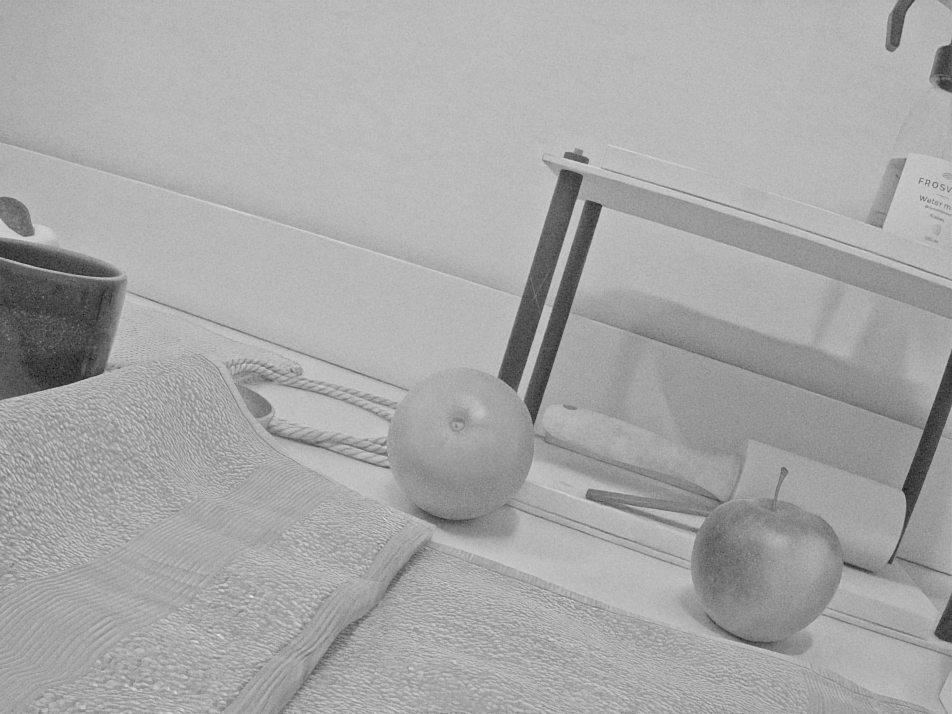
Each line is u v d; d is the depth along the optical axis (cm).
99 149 68.5
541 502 40.6
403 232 62.4
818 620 36.7
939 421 48.1
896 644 36.1
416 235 62.2
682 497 51.9
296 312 63.1
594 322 57.7
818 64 54.0
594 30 57.7
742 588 30.4
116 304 33.2
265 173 64.8
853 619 37.2
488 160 60.4
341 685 20.1
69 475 22.6
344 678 20.5
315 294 62.6
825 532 30.9
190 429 29.0
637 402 57.4
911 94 52.6
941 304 42.7
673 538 39.1
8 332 30.0
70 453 23.1
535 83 59.1
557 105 58.8
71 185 67.5
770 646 32.1
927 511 53.0
